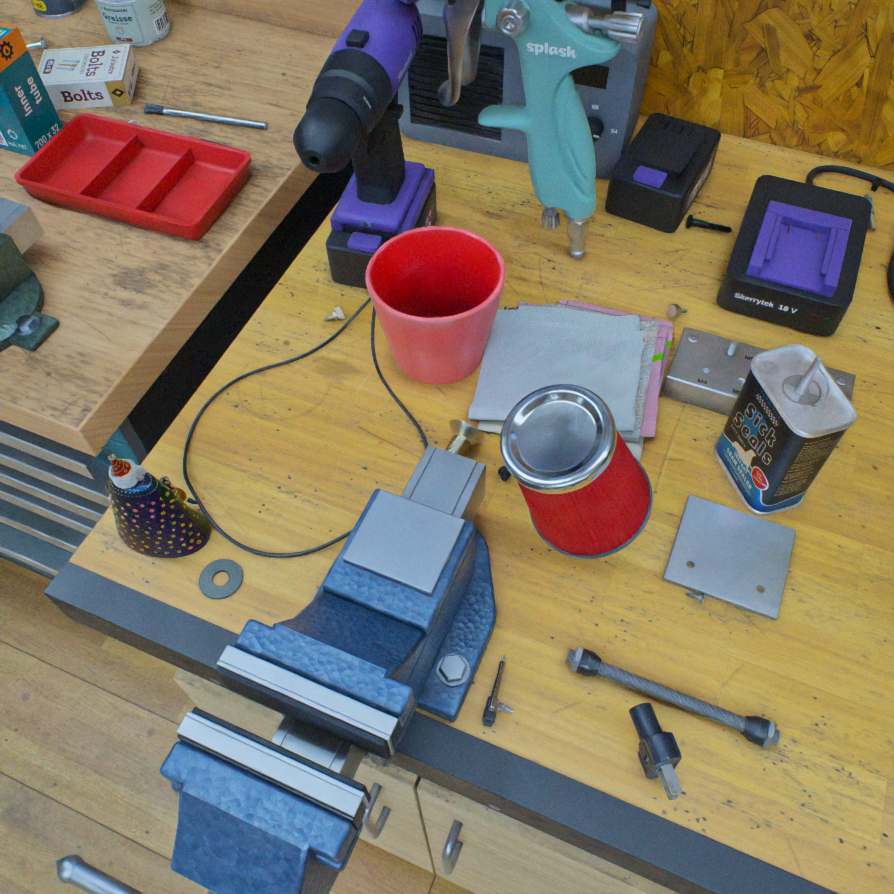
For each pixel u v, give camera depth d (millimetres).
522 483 507
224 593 596
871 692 547
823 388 560
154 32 964
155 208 805
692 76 854
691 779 519
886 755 525
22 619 1488
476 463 570
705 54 831
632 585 594
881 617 577
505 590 594
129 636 596
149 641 581
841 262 699
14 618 1490
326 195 961
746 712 542
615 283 765
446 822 795
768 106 846
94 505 905
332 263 750
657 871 500
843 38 768
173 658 594
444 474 565
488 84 808
